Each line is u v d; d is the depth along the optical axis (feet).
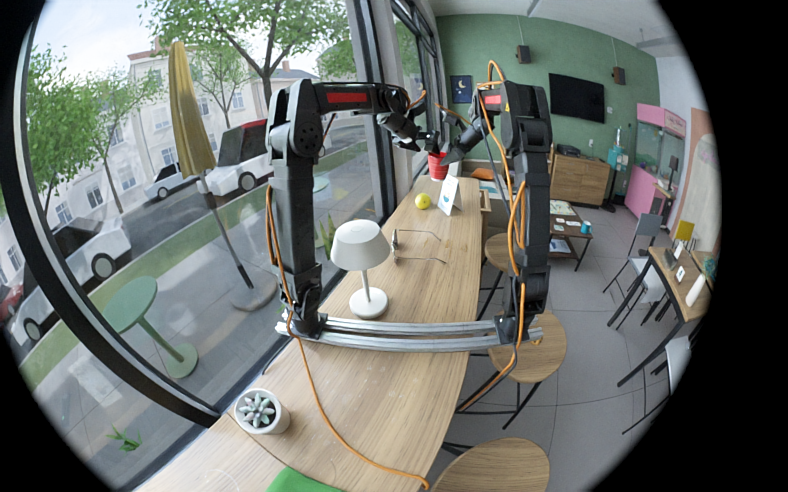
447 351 1.053
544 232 0.812
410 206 2.953
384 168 3.342
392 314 1.430
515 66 6.845
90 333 0.328
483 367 2.992
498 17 5.910
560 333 1.345
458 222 2.375
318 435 0.688
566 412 1.180
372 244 1.161
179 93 3.286
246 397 0.751
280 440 0.644
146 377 0.535
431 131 1.674
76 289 0.355
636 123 3.323
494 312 4.106
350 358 1.151
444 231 2.266
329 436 0.683
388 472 0.456
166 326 4.591
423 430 0.647
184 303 5.639
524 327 0.839
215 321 5.001
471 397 1.688
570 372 1.864
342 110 1.172
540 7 3.758
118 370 0.398
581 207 6.737
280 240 1.147
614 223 4.808
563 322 2.979
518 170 0.933
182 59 3.104
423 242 2.159
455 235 2.159
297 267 1.112
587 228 3.526
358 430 0.708
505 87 0.830
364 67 2.842
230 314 5.276
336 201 11.913
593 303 2.849
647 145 3.052
